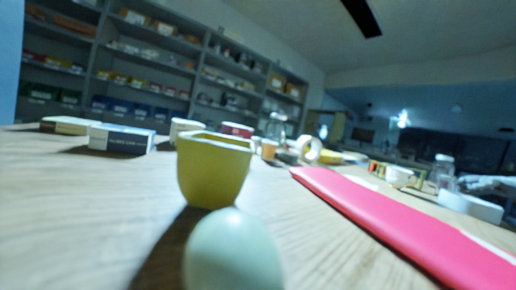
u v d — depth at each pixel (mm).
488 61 1388
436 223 166
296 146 654
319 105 3562
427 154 5047
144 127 1653
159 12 1279
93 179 158
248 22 2180
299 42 2508
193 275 60
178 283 82
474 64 1461
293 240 149
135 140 274
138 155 275
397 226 157
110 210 123
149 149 305
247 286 54
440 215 278
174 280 83
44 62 898
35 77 1055
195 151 145
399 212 191
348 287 100
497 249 134
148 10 1260
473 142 4002
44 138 219
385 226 161
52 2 936
